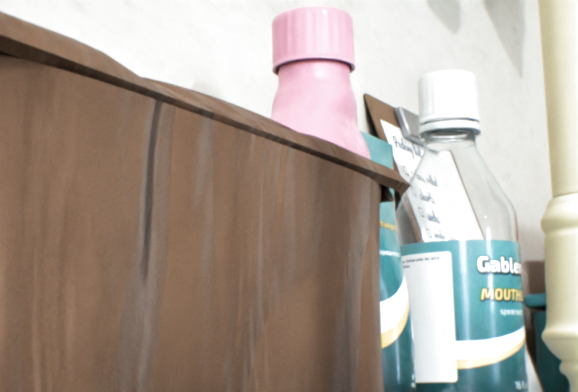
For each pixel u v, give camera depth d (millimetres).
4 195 229
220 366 289
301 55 513
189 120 284
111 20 517
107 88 255
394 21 835
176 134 279
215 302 290
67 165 245
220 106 319
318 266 342
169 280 273
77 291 245
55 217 243
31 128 240
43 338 239
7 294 227
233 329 296
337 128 502
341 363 351
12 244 230
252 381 302
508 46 1101
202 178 289
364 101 770
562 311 209
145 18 542
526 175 1111
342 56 518
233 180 302
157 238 270
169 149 276
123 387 252
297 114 498
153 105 270
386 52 815
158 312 267
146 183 267
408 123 798
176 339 273
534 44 1191
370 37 791
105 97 255
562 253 210
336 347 348
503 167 1044
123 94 260
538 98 1182
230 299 296
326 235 349
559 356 212
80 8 497
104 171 254
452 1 961
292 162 332
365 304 374
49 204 242
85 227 248
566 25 217
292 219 330
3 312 225
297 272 330
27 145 239
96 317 248
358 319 366
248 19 634
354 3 772
